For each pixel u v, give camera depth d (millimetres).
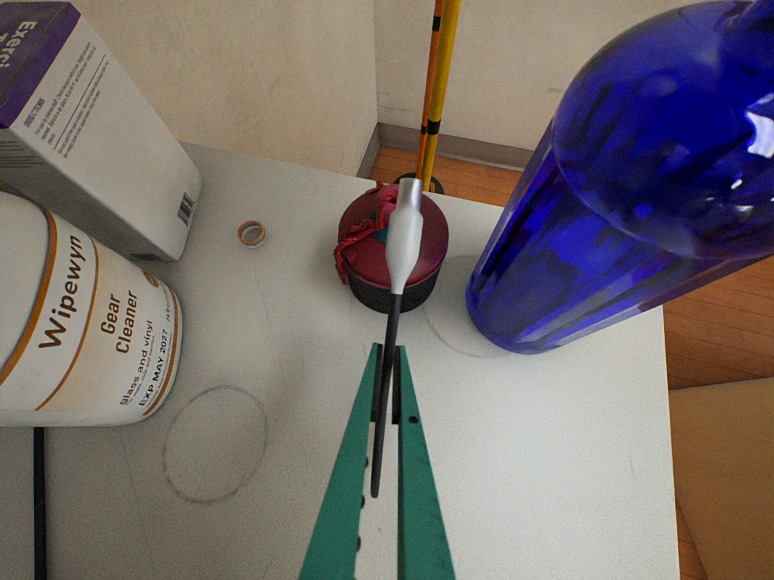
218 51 452
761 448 699
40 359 135
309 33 674
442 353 229
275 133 641
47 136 159
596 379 221
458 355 229
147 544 189
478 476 199
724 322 1114
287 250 265
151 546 188
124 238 226
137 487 200
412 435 78
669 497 193
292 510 194
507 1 901
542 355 228
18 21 165
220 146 500
